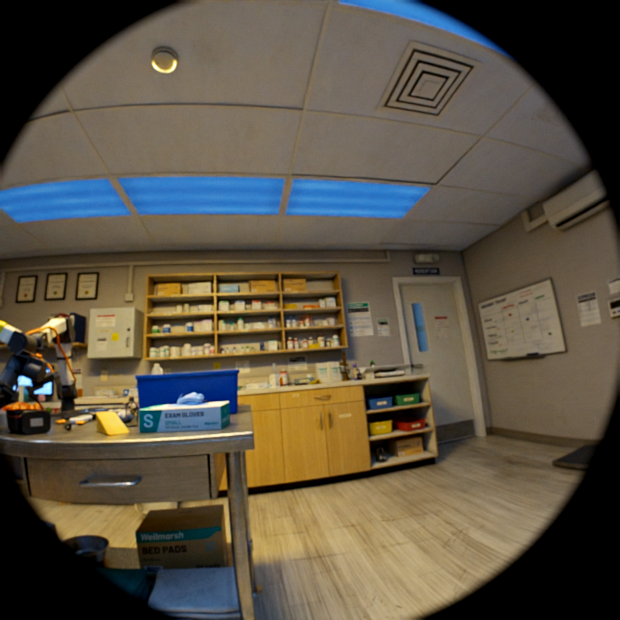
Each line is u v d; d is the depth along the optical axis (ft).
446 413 11.569
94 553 3.443
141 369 9.795
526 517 4.804
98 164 6.077
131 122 5.131
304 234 10.560
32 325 9.405
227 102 5.039
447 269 12.820
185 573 2.817
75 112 4.577
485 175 7.595
